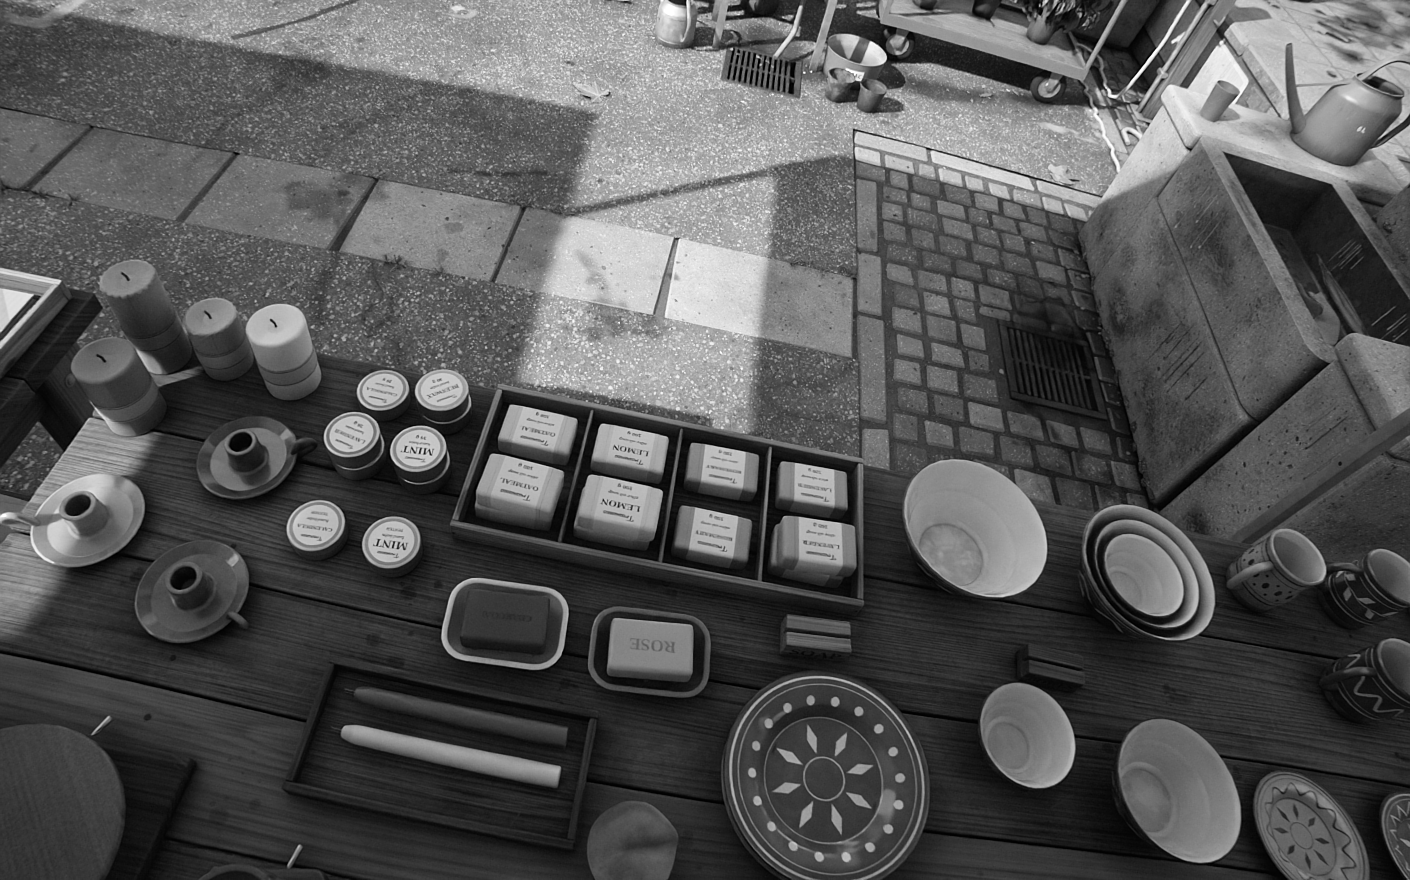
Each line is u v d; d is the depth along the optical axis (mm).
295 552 815
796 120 2895
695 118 2784
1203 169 2078
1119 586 945
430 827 685
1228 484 1801
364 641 774
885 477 1012
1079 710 864
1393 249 1960
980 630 905
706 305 2229
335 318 1974
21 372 832
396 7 2933
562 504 901
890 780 755
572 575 859
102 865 567
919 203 2719
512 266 2189
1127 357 2314
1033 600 941
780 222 2509
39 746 605
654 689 778
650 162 2580
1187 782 803
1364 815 842
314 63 2625
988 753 763
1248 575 932
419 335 1989
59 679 694
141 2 2691
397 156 2391
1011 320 2447
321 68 2613
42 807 581
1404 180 2531
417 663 771
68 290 894
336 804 676
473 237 2234
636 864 636
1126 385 2294
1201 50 3231
